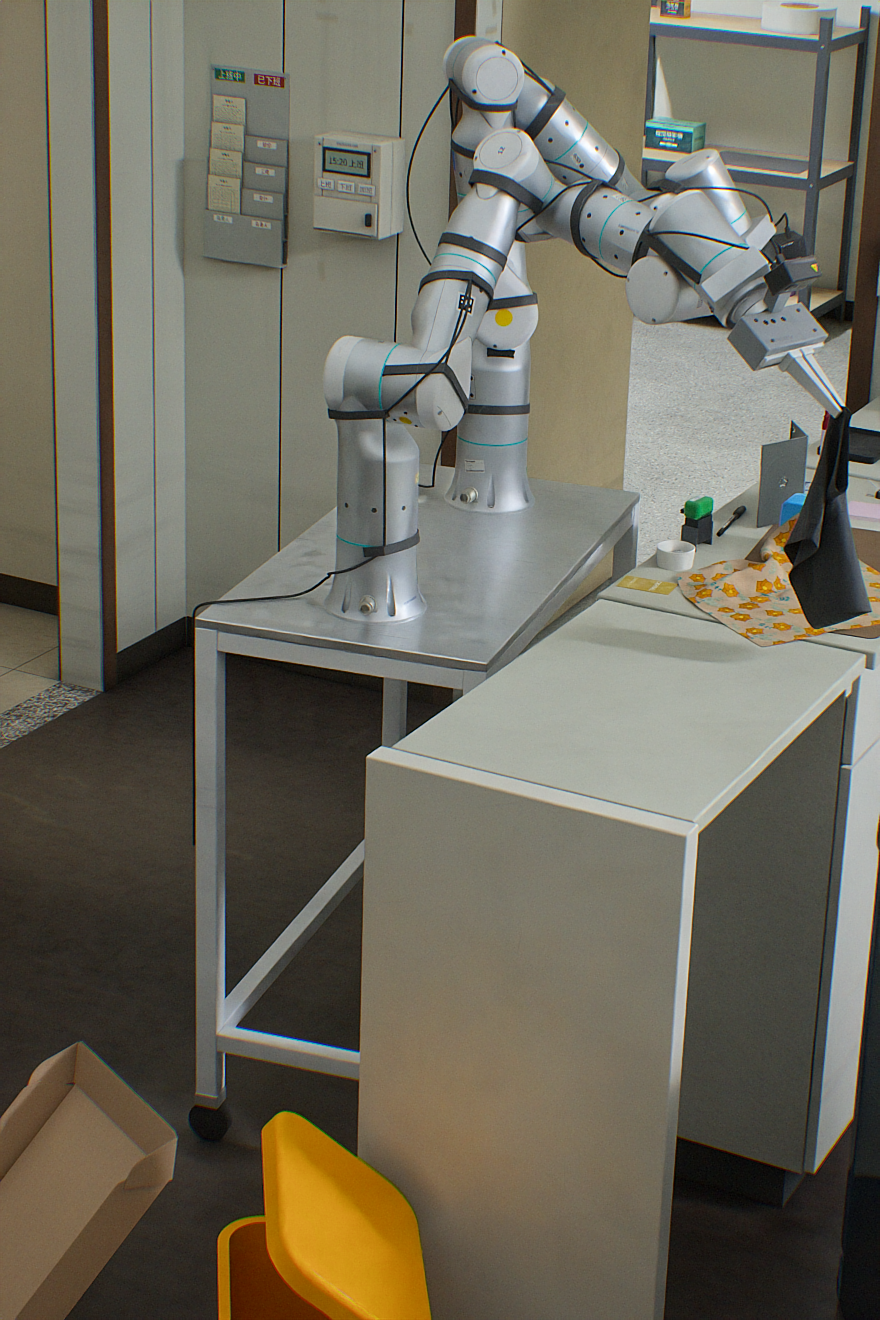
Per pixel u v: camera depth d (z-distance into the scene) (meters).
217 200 5.723
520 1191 3.294
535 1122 3.250
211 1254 3.811
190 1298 3.706
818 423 8.272
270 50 5.580
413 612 3.830
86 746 5.571
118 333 5.657
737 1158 4.001
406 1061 3.318
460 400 3.724
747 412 8.361
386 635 3.760
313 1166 3.207
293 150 5.627
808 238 9.114
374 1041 3.333
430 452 5.692
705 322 9.519
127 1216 3.465
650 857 3.055
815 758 3.721
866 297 5.107
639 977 3.112
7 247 6.067
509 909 3.172
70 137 5.463
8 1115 3.655
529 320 4.162
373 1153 3.390
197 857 3.931
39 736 5.612
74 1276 3.440
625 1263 3.250
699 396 8.525
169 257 5.787
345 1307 2.997
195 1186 3.979
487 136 4.063
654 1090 3.151
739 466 7.778
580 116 4.183
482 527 4.255
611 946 3.118
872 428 4.730
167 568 6.027
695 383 8.681
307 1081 4.289
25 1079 4.258
